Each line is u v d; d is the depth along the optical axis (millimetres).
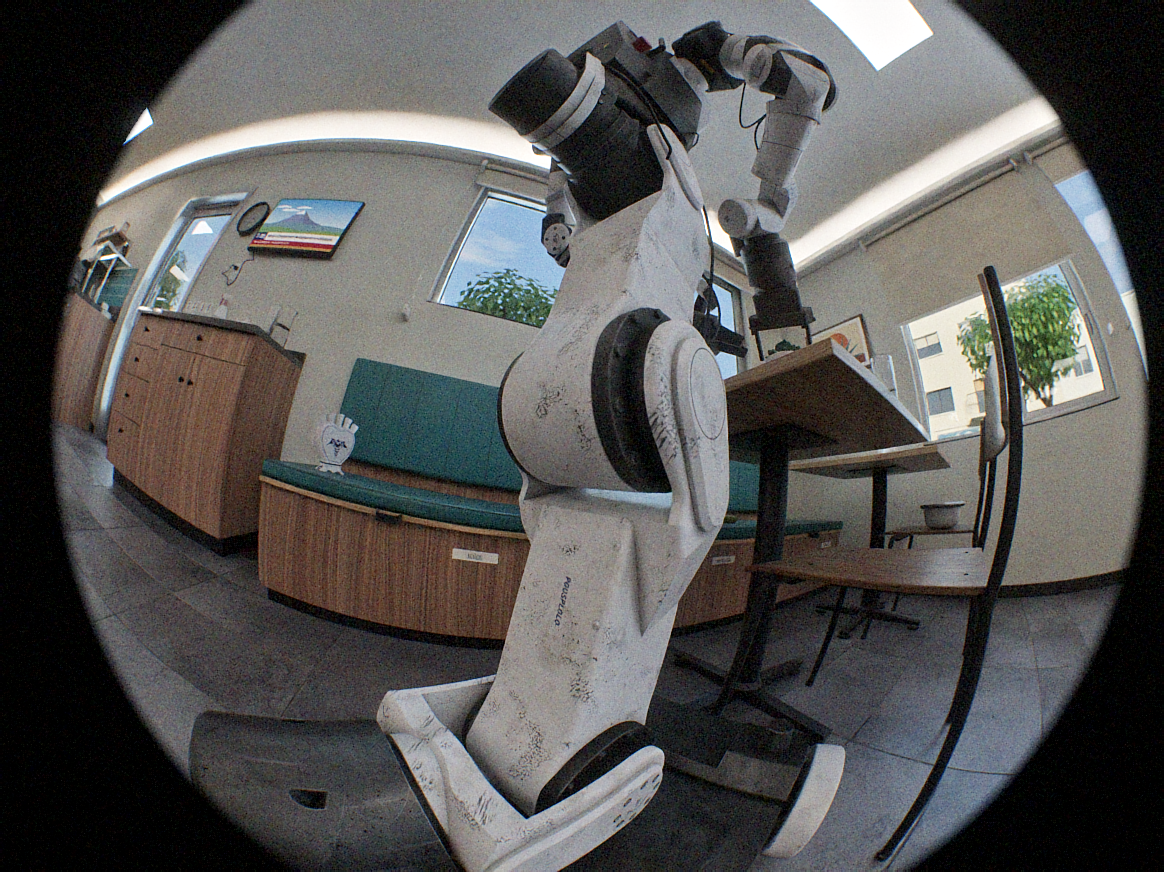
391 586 657
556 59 180
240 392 610
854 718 334
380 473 1125
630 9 603
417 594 682
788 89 195
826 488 1830
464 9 511
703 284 562
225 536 507
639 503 248
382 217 1288
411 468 1141
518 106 218
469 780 95
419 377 1236
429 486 1205
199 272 658
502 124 1409
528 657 202
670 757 241
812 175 1419
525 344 1519
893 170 1035
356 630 601
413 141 1319
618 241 274
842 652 681
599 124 252
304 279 1065
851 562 416
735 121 1226
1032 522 402
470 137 1486
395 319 1270
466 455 1251
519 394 239
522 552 826
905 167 950
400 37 566
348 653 479
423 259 1366
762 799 137
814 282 2136
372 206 1265
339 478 683
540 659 195
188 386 463
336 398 1101
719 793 167
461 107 1226
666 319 241
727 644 918
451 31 643
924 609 771
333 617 584
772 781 154
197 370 493
